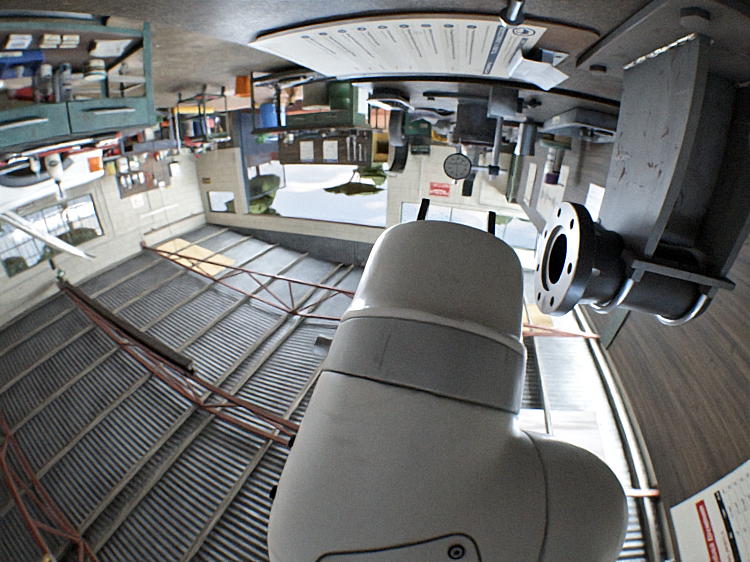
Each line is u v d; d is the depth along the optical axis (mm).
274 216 6903
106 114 642
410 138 4912
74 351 2958
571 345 3354
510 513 50
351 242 6576
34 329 2828
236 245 6903
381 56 290
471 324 76
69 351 2920
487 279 98
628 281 178
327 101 3323
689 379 239
